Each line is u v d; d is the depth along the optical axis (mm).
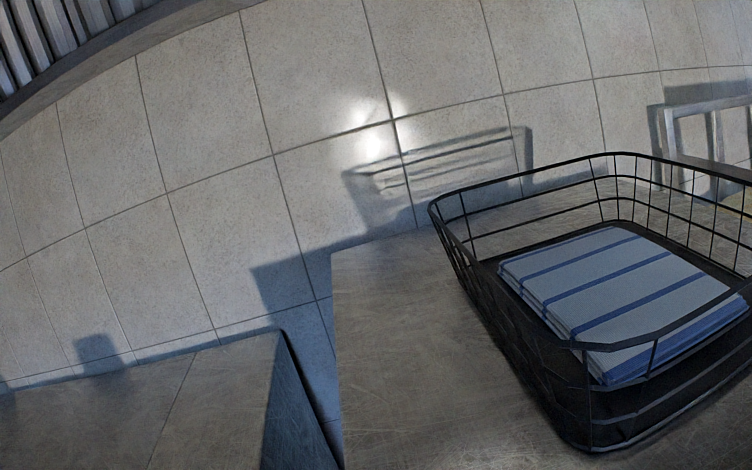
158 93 627
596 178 506
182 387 603
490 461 234
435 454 253
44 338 692
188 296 724
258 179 694
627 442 200
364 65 672
